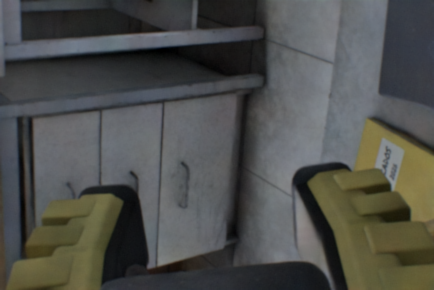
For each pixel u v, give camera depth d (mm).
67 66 2087
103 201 152
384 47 570
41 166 1699
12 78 1931
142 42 1721
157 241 1990
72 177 1758
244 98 2052
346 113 642
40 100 1609
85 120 1724
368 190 147
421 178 570
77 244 138
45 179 1717
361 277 120
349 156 648
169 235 2004
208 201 2043
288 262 67
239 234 2182
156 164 1892
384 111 603
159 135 1864
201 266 2408
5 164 1610
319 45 1753
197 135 1937
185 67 2174
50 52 1595
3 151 1596
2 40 1493
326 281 65
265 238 2070
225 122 1977
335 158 664
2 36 1490
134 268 70
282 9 1850
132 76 2036
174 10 1881
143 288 65
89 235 140
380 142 602
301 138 1865
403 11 549
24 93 1813
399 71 561
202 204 2034
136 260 152
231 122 1990
